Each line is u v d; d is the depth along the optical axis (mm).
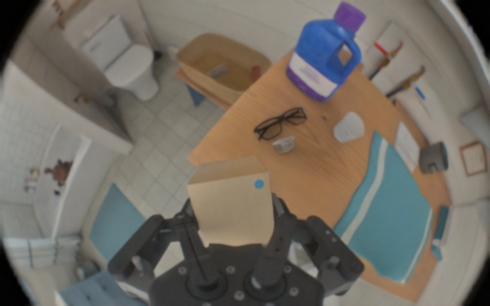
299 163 366
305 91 397
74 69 689
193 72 758
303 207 346
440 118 310
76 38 499
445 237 257
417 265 313
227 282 58
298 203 347
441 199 386
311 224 100
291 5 445
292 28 555
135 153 1225
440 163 284
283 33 610
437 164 300
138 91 1120
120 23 718
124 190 1151
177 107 1336
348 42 222
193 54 867
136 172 1193
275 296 51
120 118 1280
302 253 1151
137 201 1144
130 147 1195
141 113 1304
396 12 190
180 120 1312
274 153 367
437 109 304
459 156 271
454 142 280
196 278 51
